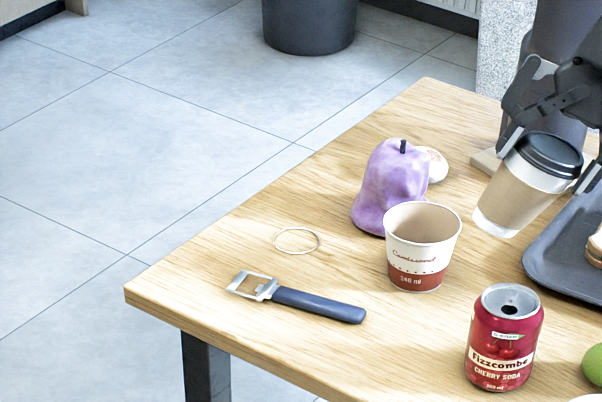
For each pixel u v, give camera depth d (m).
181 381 2.518
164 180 3.069
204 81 3.444
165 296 1.379
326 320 1.352
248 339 1.326
